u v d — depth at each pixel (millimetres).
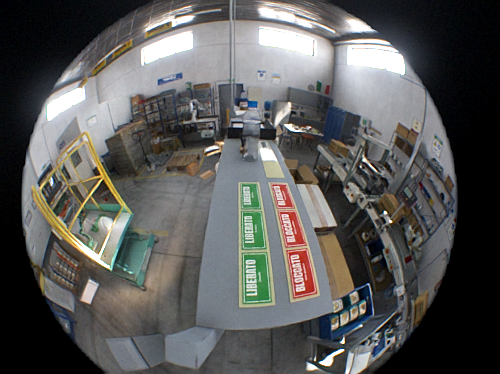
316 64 2900
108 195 2505
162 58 2656
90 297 802
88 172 2414
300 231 283
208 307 179
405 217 1374
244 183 399
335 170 2135
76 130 1446
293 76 3563
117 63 1861
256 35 2265
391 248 825
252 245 263
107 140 2211
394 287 550
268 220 309
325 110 4208
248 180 413
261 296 192
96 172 2230
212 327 153
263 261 239
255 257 245
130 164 2881
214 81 3867
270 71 3523
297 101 4138
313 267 223
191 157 3426
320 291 187
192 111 3437
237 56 3074
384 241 987
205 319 163
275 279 215
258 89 3805
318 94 3744
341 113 3201
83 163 2123
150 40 1661
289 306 177
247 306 181
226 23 1758
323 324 688
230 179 417
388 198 1060
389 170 1919
